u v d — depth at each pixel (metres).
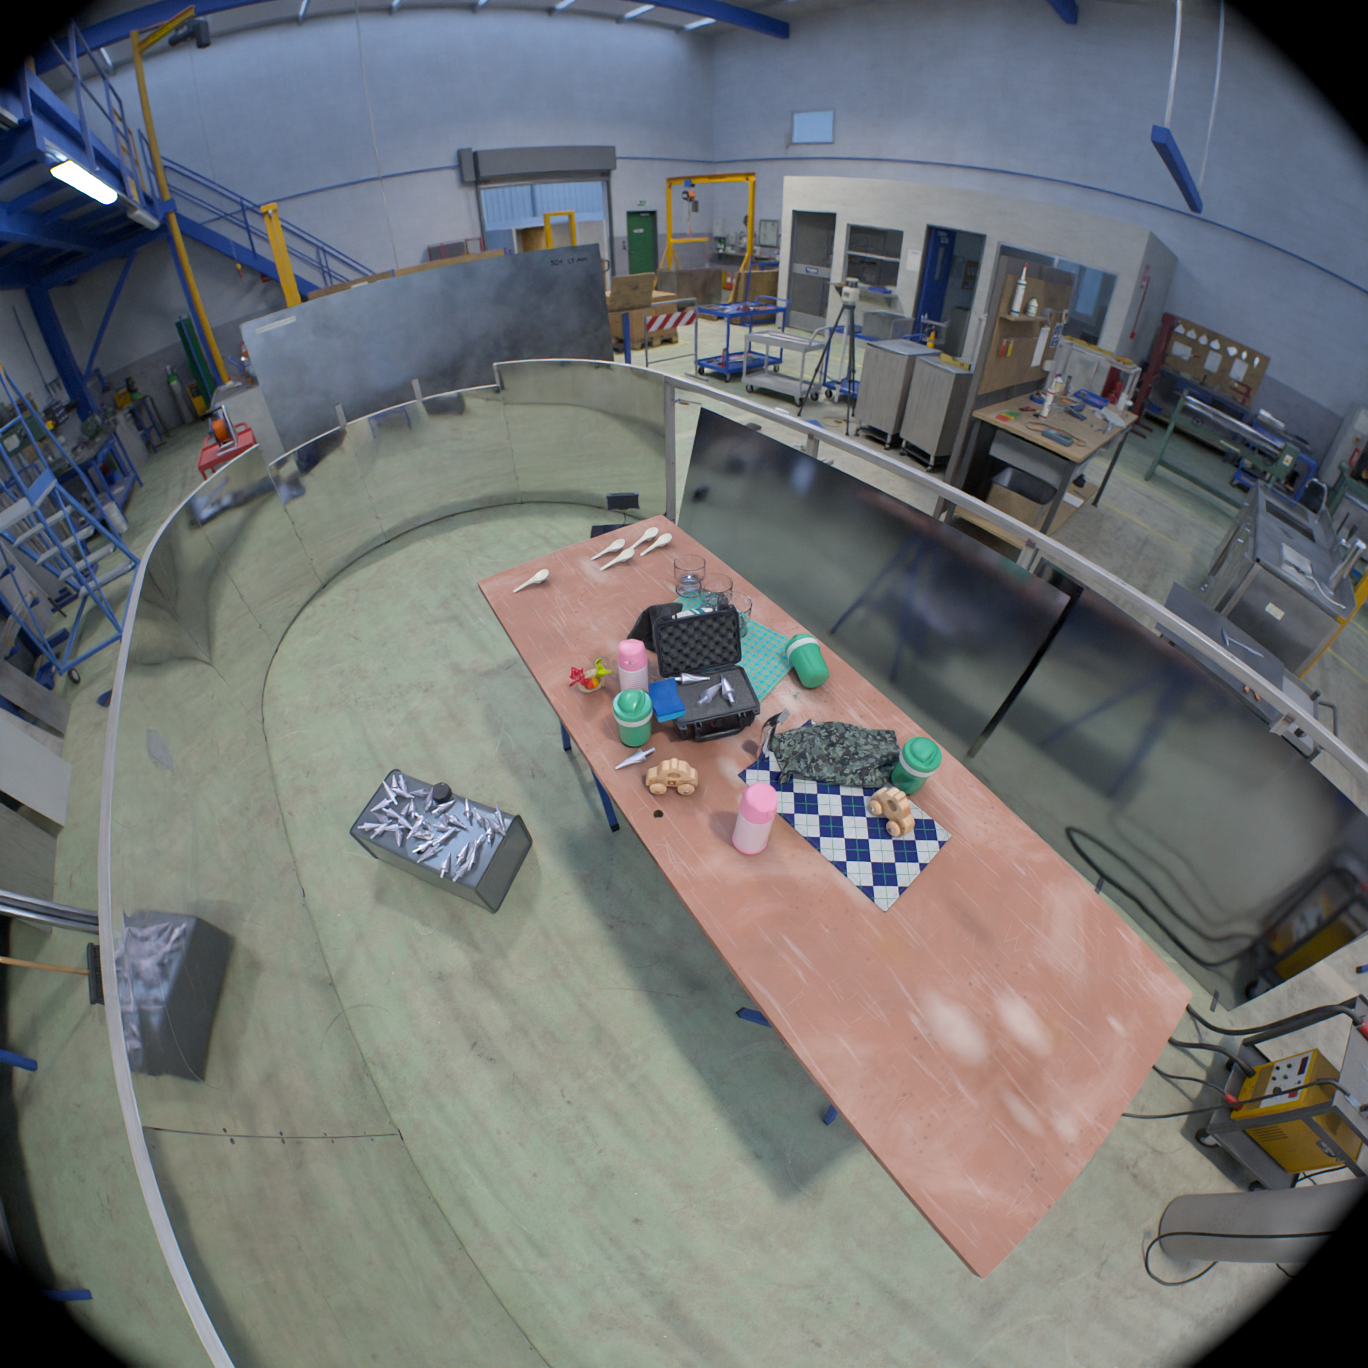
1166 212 4.342
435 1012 1.503
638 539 1.841
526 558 3.268
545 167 8.051
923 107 6.059
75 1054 1.142
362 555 3.412
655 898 1.798
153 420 6.384
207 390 5.929
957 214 4.980
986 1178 0.574
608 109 8.005
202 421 7.038
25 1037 1.109
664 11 6.270
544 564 1.755
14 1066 1.003
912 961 0.862
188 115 4.107
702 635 1.264
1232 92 2.385
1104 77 3.654
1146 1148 0.971
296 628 2.893
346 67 5.052
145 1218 0.806
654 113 8.514
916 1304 0.815
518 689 2.505
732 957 0.896
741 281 7.573
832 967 0.870
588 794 2.103
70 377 4.316
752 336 4.940
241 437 3.425
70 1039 1.177
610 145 8.609
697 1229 1.052
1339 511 2.734
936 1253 0.917
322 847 1.916
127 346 5.797
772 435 4.572
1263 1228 0.432
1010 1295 0.767
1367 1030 0.555
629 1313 0.873
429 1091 1.320
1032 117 4.913
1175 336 5.272
